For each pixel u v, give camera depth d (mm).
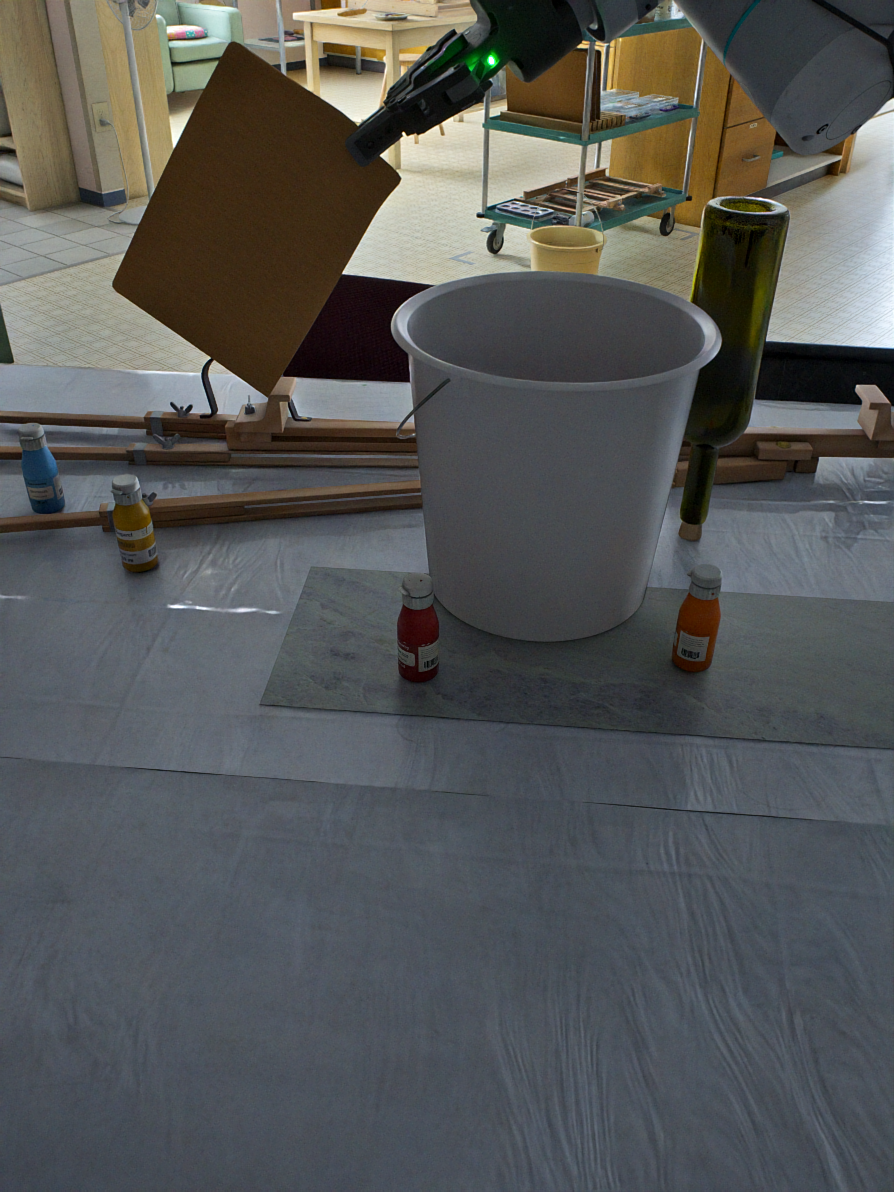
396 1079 595
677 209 4759
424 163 5743
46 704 862
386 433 1184
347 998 639
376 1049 611
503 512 853
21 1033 616
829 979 652
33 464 1079
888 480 1199
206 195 748
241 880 713
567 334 1002
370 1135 568
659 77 4539
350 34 5419
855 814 767
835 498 1162
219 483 1177
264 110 713
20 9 4475
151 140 5019
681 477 1168
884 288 4052
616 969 657
